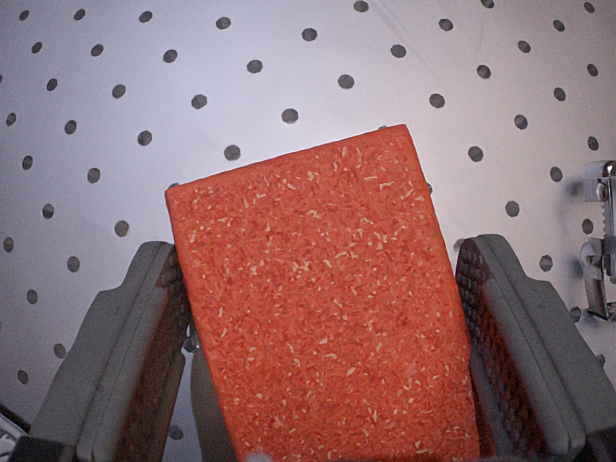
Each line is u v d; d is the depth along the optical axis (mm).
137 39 170
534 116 164
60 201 163
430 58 168
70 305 158
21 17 176
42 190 163
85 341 85
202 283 113
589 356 76
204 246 115
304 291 113
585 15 170
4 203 163
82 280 159
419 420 108
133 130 166
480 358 108
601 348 153
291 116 174
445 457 107
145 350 87
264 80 167
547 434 65
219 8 171
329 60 168
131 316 93
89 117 167
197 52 169
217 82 167
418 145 163
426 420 108
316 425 109
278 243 115
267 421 109
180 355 114
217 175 119
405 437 108
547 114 164
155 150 164
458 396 109
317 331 112
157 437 90
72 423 66
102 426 68
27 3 175
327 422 109
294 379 110
